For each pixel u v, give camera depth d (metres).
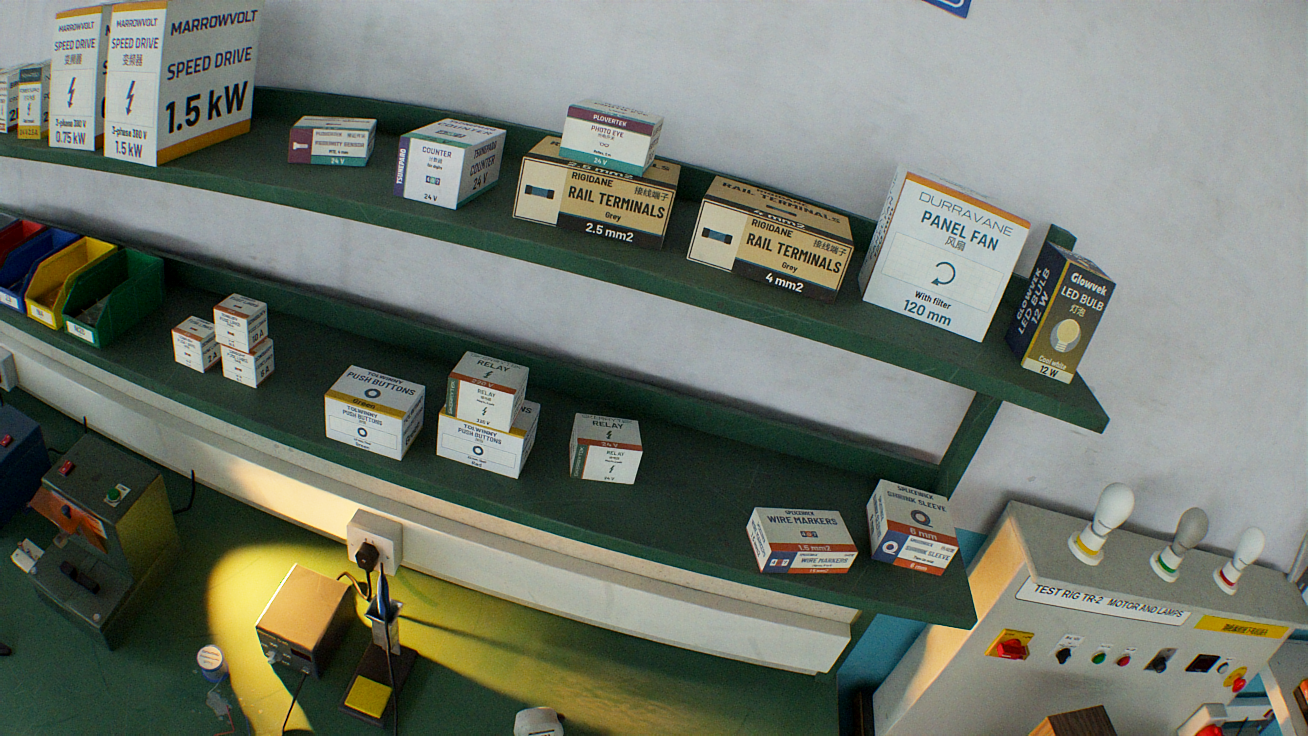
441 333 0.938
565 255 0.597
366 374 0.784
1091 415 0.599
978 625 0.948
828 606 1.094
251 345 0.774
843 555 0.764
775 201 0.664
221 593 1.005
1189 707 1.038
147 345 0.802
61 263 0.815
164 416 1.090
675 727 1.048
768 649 1.114
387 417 0.737
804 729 1.089
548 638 1.146
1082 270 0.579
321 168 0.654
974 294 0.639
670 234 0.688
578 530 0.753
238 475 1.097
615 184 0.611
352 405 0.735
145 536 0.904
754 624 1.085
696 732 1.048
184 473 1.179
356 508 1.081
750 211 0.610
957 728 1.092
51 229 0.860
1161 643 0.940
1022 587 0.901
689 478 0.869
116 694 0.757
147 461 1.180
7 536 0.867
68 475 0.842
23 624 0.752
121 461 0.916
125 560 0.852
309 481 1.082
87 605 0.795
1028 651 0.941
